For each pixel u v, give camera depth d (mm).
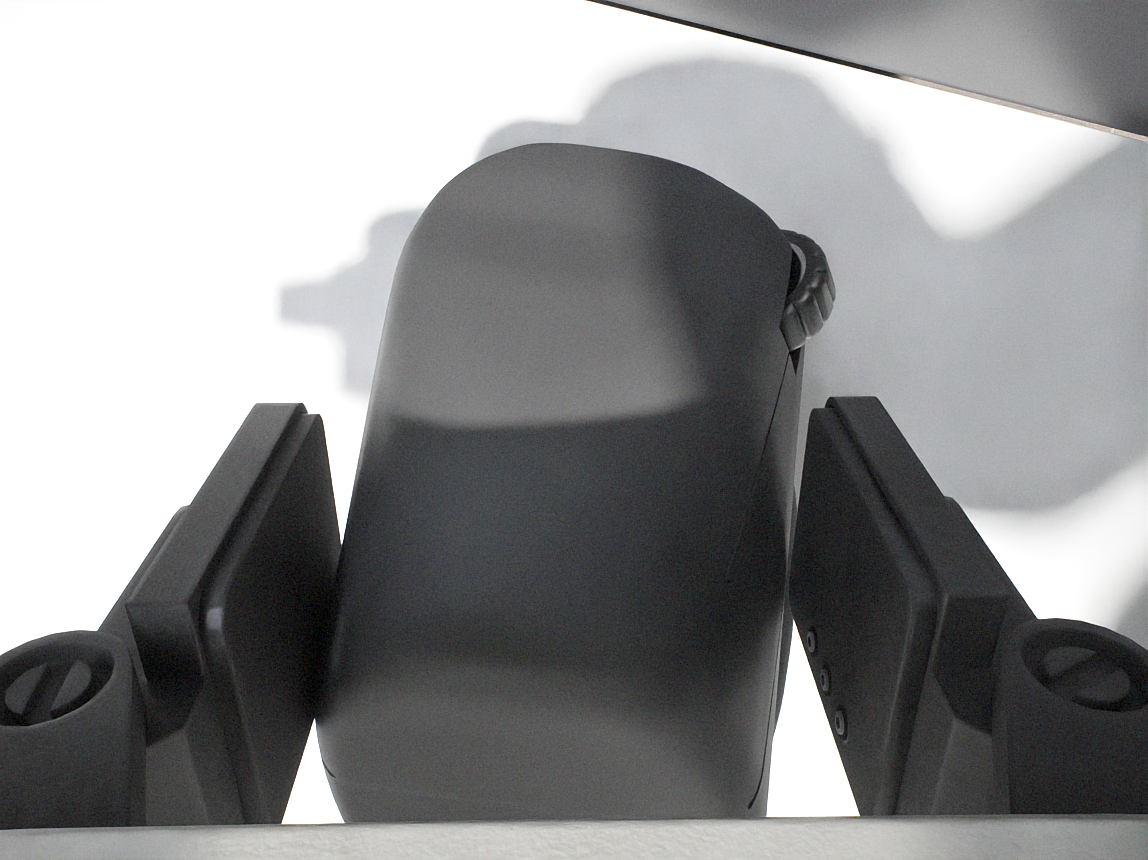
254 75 306
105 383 279
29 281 287
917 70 306
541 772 103
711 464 101
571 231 116
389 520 95
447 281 106
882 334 288
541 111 305
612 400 98
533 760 102
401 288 108
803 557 116
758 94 308
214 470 95
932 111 308
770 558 112
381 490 97
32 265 288
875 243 296
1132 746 66
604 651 92
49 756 66
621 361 101
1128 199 302
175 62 307
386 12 313
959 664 80
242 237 292
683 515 98
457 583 90
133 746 67
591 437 96
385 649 93
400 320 106
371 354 283
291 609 98
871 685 91
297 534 101
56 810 62
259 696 88
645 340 103
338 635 98
